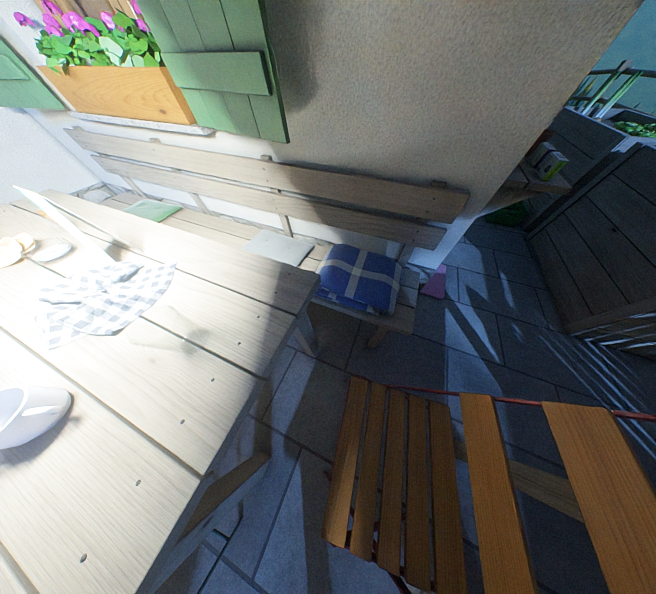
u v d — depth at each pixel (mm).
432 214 625
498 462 300
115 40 627
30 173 1215
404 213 661
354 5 384
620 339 1001
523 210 1762
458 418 867
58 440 272
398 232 736
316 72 489
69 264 502
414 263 899
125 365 337
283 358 1042
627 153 1109
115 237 494
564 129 1684
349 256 784
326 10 403
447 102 442
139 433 279
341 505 413
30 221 635
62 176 1331
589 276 1108
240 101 503
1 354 351
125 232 592
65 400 290
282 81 532
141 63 612
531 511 689
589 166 1320
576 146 1497
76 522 224
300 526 670
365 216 736
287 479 744
